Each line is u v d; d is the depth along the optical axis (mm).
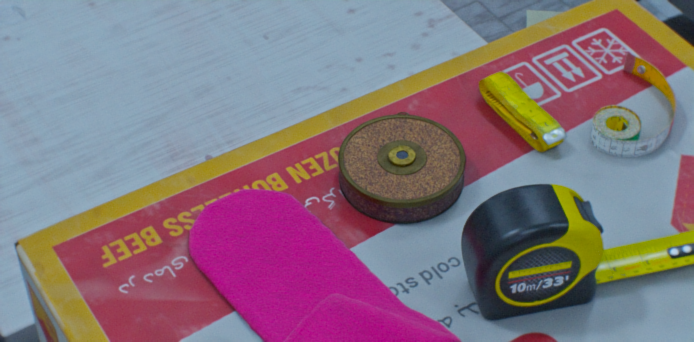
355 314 931
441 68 1174
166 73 1432
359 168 1054
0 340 1184
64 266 1016
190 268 1013
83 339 966
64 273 1011
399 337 912
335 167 1088
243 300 981
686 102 1140
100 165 1334
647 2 2883
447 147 1070
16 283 1226
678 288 995
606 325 971
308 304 978
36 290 1019
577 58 1182
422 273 1008
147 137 1362
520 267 938
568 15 1225
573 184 1072
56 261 1020
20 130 1371
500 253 923
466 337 964
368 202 1038
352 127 1122
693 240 1013
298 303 979
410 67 1436
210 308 986
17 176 1324
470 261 950
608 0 1241
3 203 1298
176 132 1367
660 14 2854
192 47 1463
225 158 1097
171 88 1415
